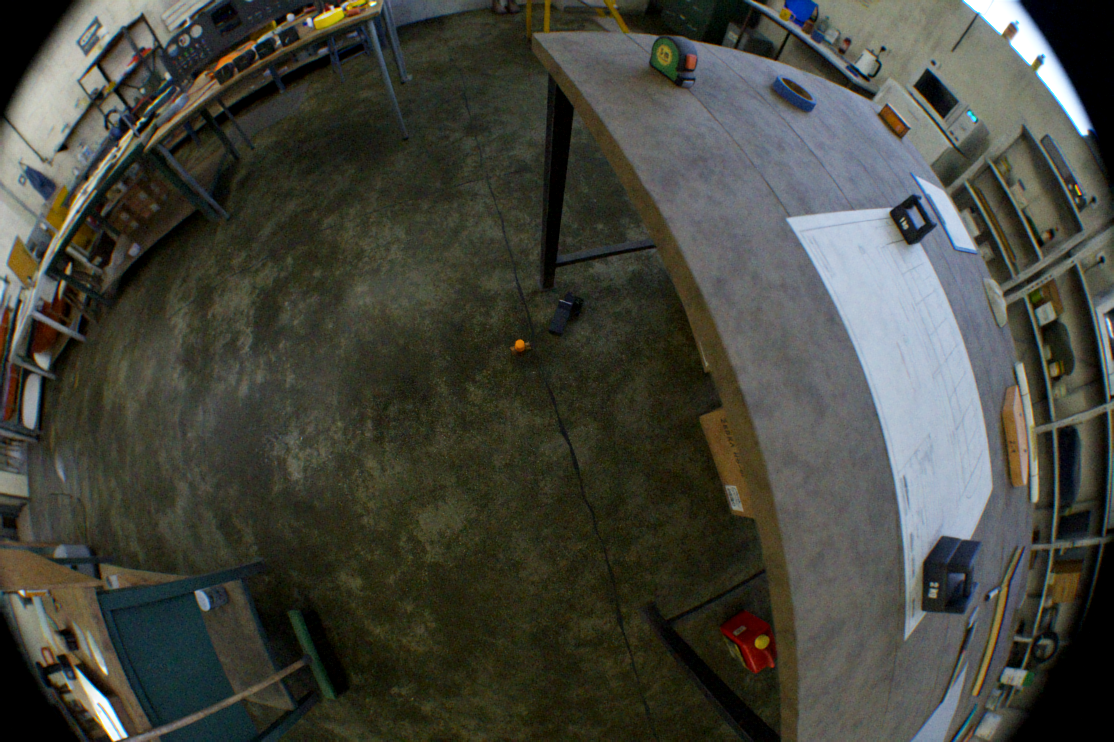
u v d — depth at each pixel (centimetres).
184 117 66.3
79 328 116.5
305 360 118.8
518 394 118.4
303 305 125.3
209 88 70.3
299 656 84.2
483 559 102.8
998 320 32.6
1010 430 23.3
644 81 38.1
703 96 38.1
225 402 111.9
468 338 123.3
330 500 105.0
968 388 27.1
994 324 32.8
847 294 29.2
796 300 28.5
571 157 150.8
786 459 24.2
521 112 161.3
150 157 72.5
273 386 115.3
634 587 101.2
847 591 20.4
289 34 68.3
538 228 137.4
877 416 25.6
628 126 34.2
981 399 26.8
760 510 25.4
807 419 25.2
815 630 19.5
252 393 113.9
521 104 163.8
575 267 132.7
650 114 35.3
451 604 97.6
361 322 123.8
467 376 119.5
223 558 92.4
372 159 149.6
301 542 99.4
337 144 154.8
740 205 31.5
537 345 123.4
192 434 106.4
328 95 174.4
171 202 128.6
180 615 45.3
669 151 33.2
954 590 14.6
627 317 127.6
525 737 81.1
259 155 156.8
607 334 125.4
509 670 90.9
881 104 91.0
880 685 15.5
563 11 220.8
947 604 14.1
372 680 85.2
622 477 111.8
